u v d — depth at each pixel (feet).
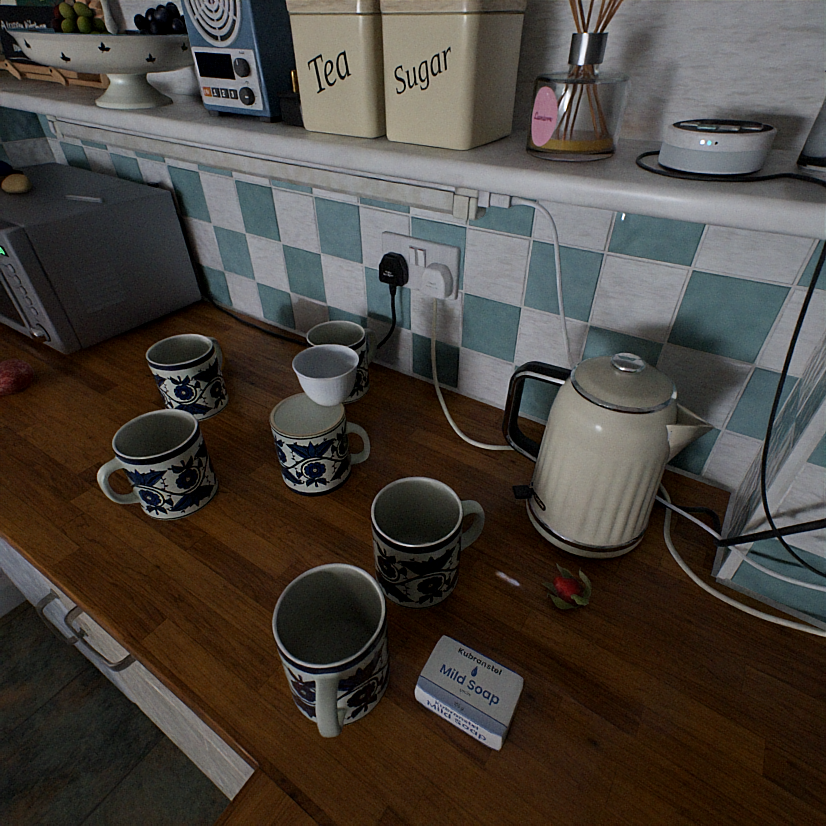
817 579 1.798
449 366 2.991
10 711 4.484
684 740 1.580
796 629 1.863
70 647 4.911
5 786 4.066
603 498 1.882
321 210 2.929
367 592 1.660
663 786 1.488
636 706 1.653
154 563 2.092
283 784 1.491
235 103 2.290
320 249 3.103
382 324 3.125
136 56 2.323
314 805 1.452
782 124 1.684
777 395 1.445
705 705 1.658
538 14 1.897
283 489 2.414
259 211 3.223
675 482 2.442
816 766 1.535
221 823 1.426
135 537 2.198
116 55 2.290
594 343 2.401
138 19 2.464
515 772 1.510
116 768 4.132
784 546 1.631
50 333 3.241
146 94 2.627
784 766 1.533
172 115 2.424
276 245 3.298
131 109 2.556
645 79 1.817
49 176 3.762
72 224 3.084
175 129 2.339
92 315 3.348
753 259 1.889
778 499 1.732
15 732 4.355
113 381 3.152
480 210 1.865
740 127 1.447
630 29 1.773
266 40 2.122
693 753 1.553
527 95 2.048
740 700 1.672
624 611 1.911
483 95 1.738
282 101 2.196
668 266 2.058
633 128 1.907
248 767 2.190
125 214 3.309
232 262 3.653
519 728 1.600
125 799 3.974
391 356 3.226
